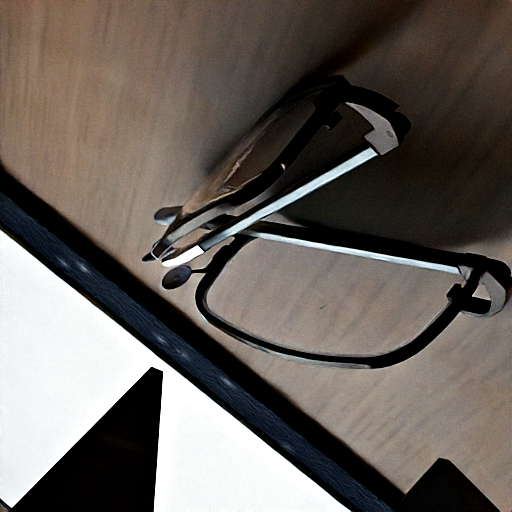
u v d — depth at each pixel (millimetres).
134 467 110
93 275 250
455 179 157
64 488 102
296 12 153
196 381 256
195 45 172
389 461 232
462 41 138
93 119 207
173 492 321
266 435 254
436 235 169
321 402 232
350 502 251
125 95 194
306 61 159
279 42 159
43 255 259
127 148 207
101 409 308
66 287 261
